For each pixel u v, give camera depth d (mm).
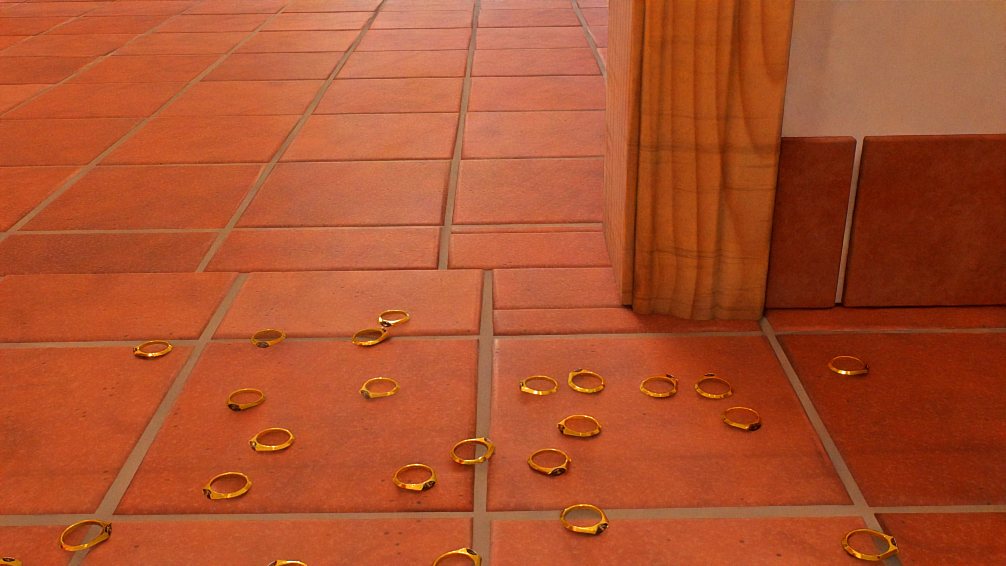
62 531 400
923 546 382
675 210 542
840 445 446
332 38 1359
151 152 879
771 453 442
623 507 410
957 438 449
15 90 1106
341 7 1599
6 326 570
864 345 530
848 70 523
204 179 810
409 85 1098
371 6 1603
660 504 411
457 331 554
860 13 511
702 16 495
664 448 446
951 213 547
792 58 520
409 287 608
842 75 524
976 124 535
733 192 530
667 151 530
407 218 720
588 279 615
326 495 419
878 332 549
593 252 654
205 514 411
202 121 972
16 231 713
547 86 1084
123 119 986
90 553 387
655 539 389
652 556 380
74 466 442
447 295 597
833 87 527
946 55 520
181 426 469
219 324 570
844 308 572
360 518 407
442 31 1392
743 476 426
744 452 443
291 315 575
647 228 547
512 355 527
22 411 485
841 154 533
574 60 1202
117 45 1337
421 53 1255
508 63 1193
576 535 392
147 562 381
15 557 386
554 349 533
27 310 588
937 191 542
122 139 926
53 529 401
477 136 910
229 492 422
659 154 531
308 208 742
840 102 530
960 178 539
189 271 639
